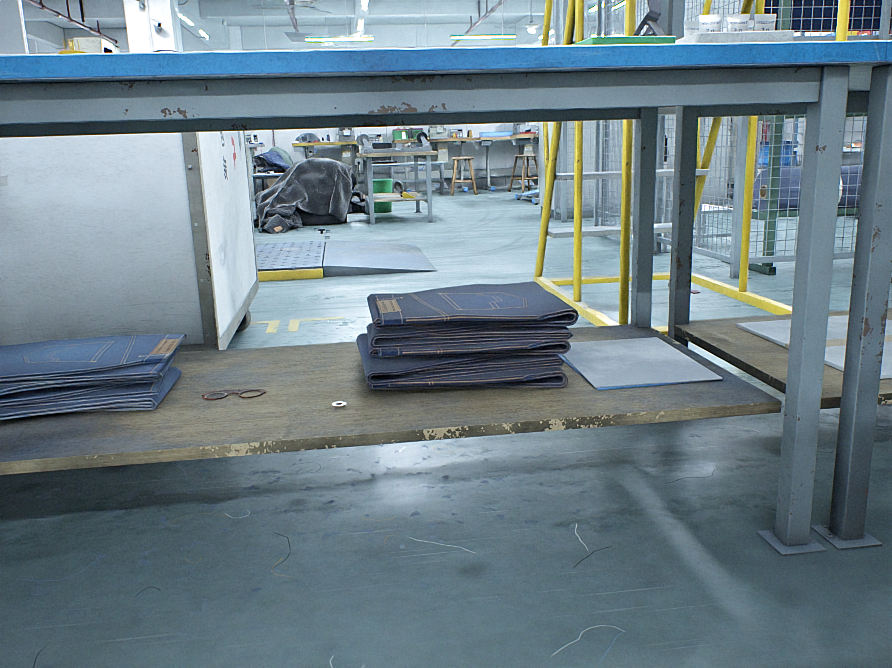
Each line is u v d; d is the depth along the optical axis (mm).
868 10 4030
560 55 1035
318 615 1160
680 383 1476
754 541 1331
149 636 1123
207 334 1993
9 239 1880
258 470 1693
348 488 1589
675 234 1898
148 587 1246
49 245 1895
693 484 1556
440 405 1395
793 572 1233
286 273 4139
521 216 7274
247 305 2635
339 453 1772
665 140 4985
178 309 1973
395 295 1594
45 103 1000
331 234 6273
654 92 1103
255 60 985
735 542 1330
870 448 1279
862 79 1448
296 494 1569
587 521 1419
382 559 1312
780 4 3586
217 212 2143
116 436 1293
